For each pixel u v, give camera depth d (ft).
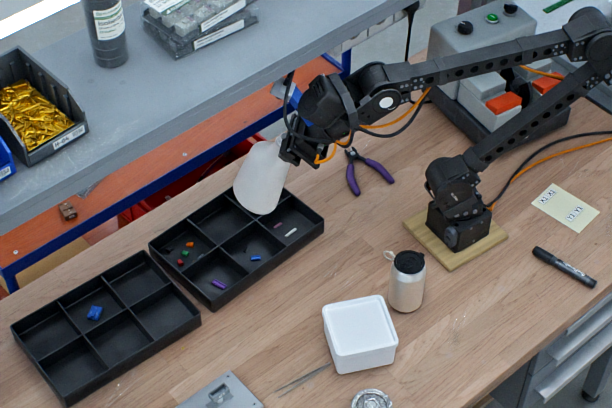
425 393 6.228
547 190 7.309
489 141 6.484
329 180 7.381
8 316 6.608
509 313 6.613
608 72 6.080
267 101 8.405
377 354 6.220
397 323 6.567
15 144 5.018
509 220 7.129
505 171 7.434
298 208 7.152
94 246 6.988
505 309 6.634
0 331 6.532
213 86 5.476
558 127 7.662
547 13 8.518
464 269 6.849
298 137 5.900
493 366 6.351
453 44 7.319
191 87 5.471
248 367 6.355
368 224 7.109
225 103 5.451
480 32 7.414
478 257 6.916
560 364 7.651
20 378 6.303
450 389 6.246
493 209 7.195
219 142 8.063
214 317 6.602
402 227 7.091
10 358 6.398
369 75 5.818
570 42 5.918
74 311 6.622
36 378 6.303
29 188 5.000
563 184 7.349
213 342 6.476
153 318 6.586
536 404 9.471
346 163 7.490
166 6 5.607
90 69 5.570
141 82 5.499
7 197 4.962
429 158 7.521
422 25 13.077
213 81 5.502
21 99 5.277
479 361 6.376
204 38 5.633
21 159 5.074
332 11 5.890
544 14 8.514
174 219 7.145
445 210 6.637
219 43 5.707
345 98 5.760
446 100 7.652
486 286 6.756
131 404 6.184
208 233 7.048
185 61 5.609
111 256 6.931
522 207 7.207
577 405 9.461
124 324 6.555
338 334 6.255
